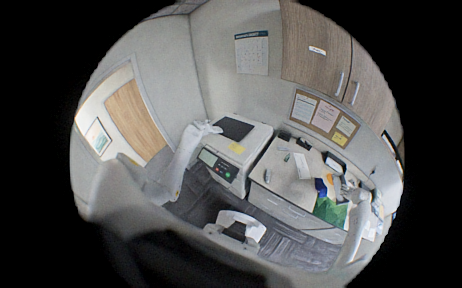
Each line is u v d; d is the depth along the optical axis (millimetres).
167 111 942
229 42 452
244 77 715
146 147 1769
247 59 548
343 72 105
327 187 511
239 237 332
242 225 679
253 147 707
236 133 780
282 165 666
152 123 1668
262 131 817
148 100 650
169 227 77
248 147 709
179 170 368
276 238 984
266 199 827
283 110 748
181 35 342
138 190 67
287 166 657
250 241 245
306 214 557
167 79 692
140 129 1450
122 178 54
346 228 265
